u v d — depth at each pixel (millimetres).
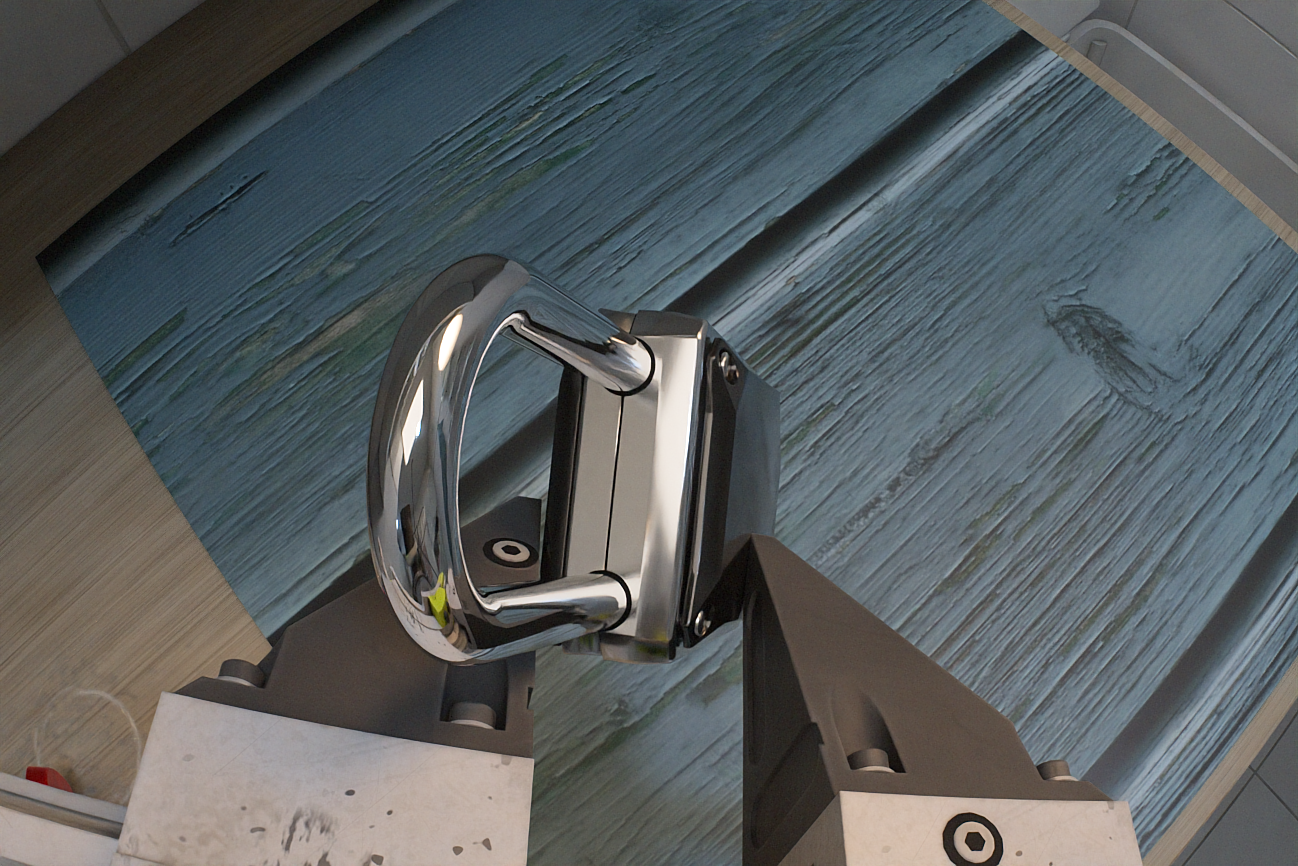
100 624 386
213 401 422
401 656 123
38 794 105
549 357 118
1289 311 412
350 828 99
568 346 116
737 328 421
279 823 97
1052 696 354
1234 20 812
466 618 92
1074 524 380
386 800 102
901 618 370
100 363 434
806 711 132
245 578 390
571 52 488
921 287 424
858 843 110
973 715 137
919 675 144
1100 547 375
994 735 133
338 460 407
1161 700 350
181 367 430
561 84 479
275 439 413
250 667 113
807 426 402
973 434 397
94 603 389
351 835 98
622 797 350
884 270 428
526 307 100
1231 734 342
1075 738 347
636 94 474
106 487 410
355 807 100
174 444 415
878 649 149
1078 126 456
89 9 479
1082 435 394
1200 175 443
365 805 101
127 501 407
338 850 97
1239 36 820
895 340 415
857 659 145
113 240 462
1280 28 772
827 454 397
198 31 520
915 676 144
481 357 91
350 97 486
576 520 149
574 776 354
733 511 155
